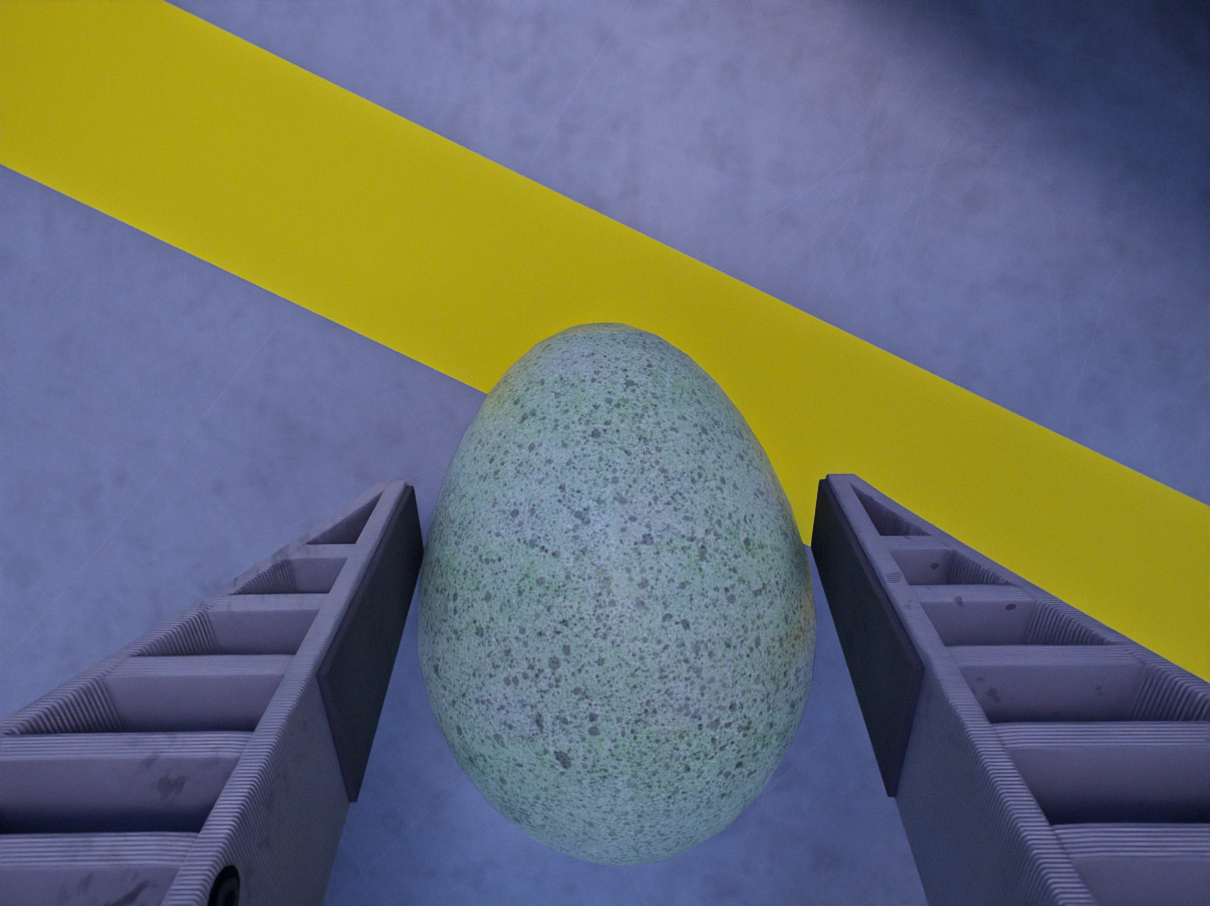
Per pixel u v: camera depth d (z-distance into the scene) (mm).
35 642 160
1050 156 145
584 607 97
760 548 105
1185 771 71
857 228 147
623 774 98
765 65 144
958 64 143
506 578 101
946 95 144
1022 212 146
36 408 154
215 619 91
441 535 111
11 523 157
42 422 154
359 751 92
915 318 149
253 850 67
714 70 144
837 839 161
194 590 158
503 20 144
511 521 102
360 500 113
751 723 102
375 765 161
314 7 144
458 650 104
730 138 146
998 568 94
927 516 153
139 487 155
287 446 154
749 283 149
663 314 149
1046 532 153
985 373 150
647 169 147
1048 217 146
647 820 102
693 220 147
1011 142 145
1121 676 80
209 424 154
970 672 80
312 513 155
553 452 104
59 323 152
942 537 101
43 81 147
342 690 86
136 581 158
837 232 147
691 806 103
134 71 146
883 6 142
